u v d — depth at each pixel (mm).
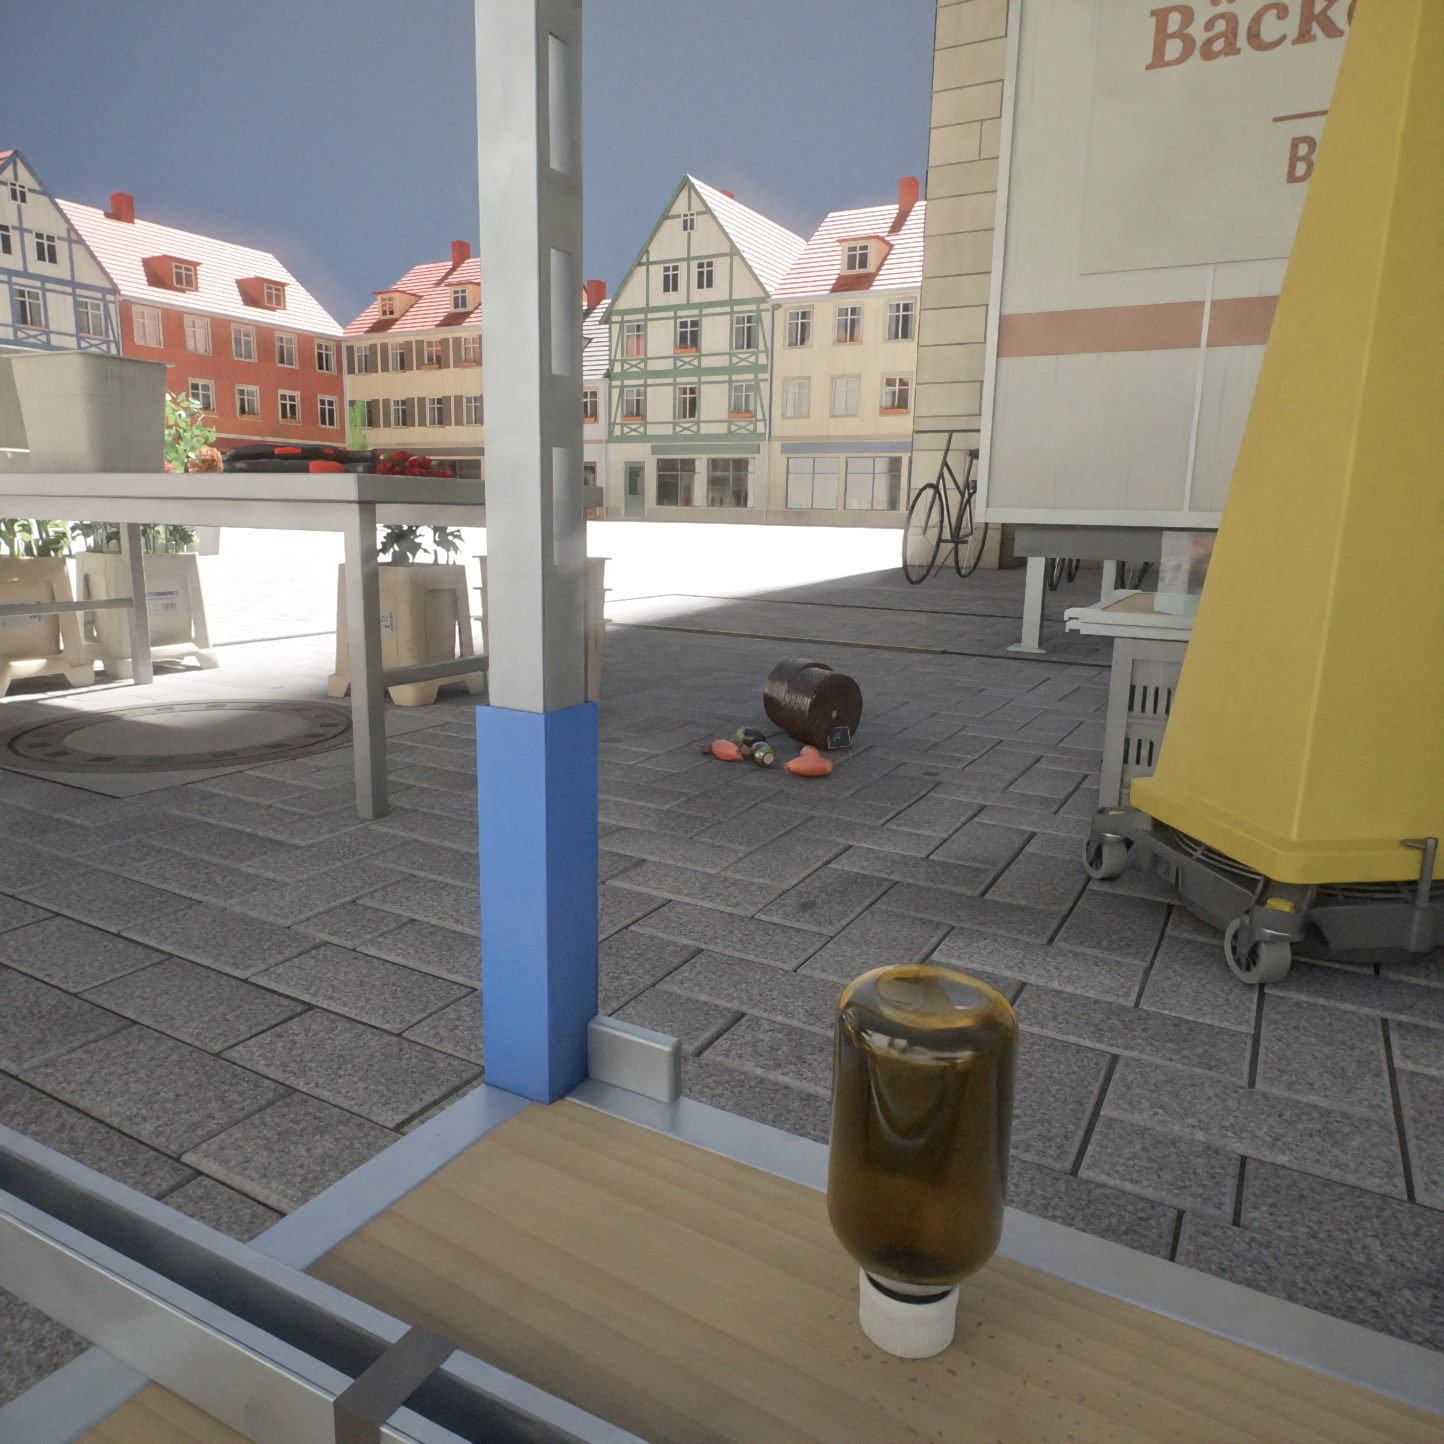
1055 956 1158
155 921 1199
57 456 2047
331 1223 403
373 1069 899
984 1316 364
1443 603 1079
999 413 3619
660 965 1113
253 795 1720
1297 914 1030
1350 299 1068
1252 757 1152
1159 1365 345
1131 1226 718
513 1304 365
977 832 1605
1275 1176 778
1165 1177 772
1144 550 3553
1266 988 1093
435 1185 428
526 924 476
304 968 1088
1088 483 3513
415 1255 388
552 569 451
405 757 2003
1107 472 3478
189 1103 840
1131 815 1336
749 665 3295
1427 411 1055
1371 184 1053
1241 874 1178
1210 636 1244
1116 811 1377
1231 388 3262
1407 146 1024
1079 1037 980
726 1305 367
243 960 1103
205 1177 749
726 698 2702
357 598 1533
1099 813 1386
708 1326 357
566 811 473
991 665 3432
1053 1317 365
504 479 447
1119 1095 880
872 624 4609
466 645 2664
